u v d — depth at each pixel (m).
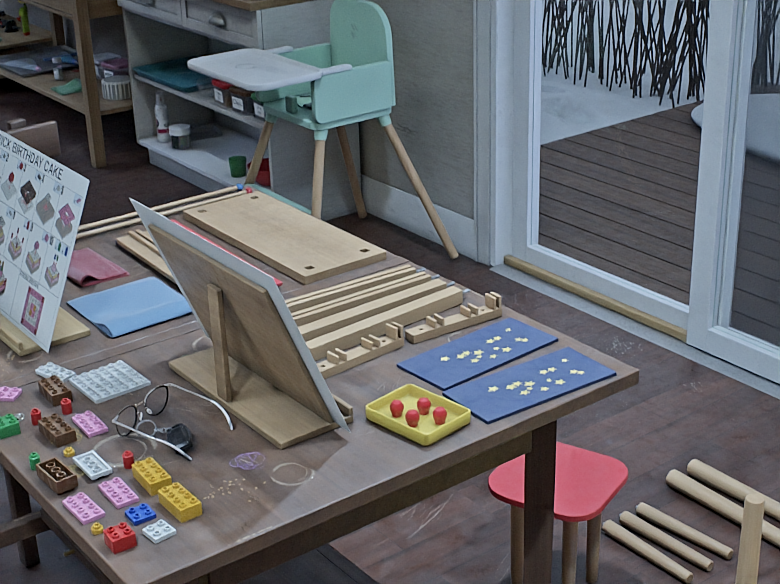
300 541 1.838
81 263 2.516
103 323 2.238
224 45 5.438
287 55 4.294
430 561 2.872
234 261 1.788
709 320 3.716
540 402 1.959
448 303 2.283
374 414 1.913
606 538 2.933
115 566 1.610
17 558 2.923
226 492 1.759
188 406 1.985
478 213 4.378
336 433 1.897
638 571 2.816
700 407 3.474
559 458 2.725
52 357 2.154
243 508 1.722
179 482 1.786
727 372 3.649
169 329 2.243
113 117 6.240
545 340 2.148
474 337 2.166
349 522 1.887
